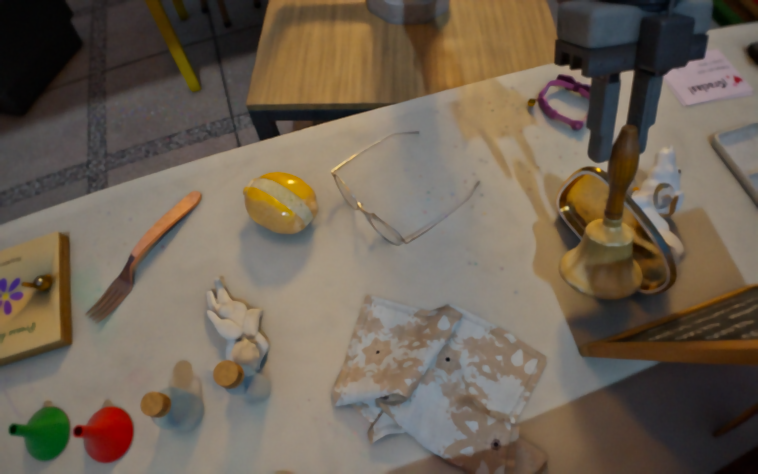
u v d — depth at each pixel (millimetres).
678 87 627
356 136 601
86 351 480
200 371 467
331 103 751
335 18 850
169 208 560
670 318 455
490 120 606
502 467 402
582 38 293
